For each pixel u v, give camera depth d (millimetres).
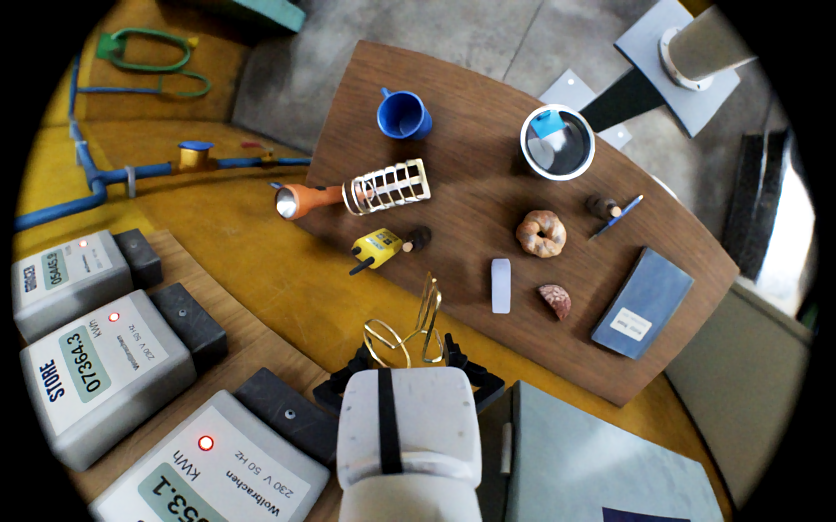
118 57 477
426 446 126
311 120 1309
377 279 564
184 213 430
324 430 198
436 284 247
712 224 796
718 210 758
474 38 910
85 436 67
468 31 901
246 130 1416
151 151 588
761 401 313
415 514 77
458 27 905
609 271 419
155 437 130
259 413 181
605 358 477
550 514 116
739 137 564
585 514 118
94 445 74
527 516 113
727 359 546
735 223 689
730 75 159
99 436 80
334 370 324
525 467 149
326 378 291
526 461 154
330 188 485
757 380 365
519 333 525
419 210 501
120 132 598
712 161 696
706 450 442
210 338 212
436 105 417
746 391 395
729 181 678
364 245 435
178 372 167
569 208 410
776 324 359
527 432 181
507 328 530
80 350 100
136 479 73
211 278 323
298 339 338
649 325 403
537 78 904
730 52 96
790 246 388
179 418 159
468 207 470
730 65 113
